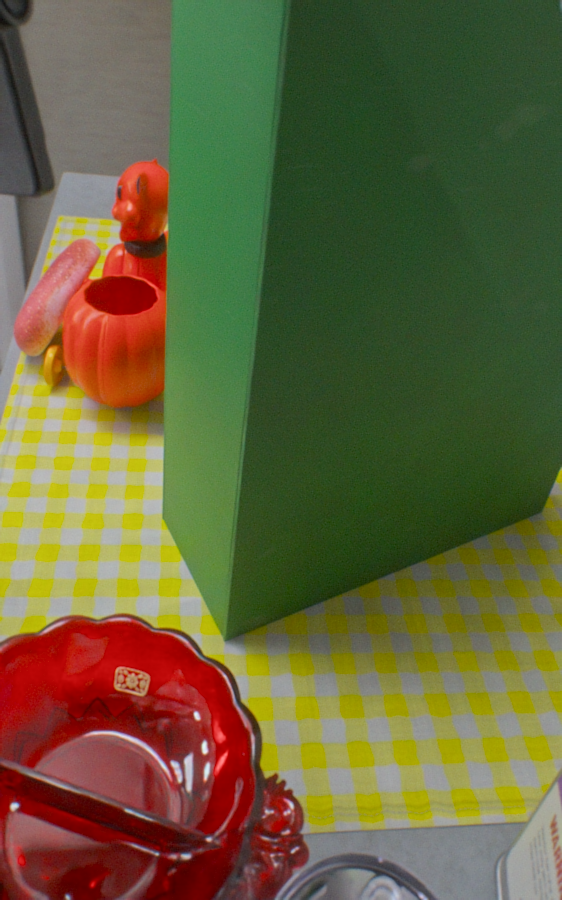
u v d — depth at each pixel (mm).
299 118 240
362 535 405
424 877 323
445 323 337
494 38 260
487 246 321
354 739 366
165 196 498
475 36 256
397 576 448
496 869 327
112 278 514
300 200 258
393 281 304
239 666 388
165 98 956
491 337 361
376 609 427
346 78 240
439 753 366
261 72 239
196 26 274
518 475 457
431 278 315
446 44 252
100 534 442
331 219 270
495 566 464
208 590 403
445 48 253
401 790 350
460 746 371
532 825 296
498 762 367
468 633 423
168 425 406
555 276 359
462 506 444
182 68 293
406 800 347
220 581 382
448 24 248
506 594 449
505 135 289
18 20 197
